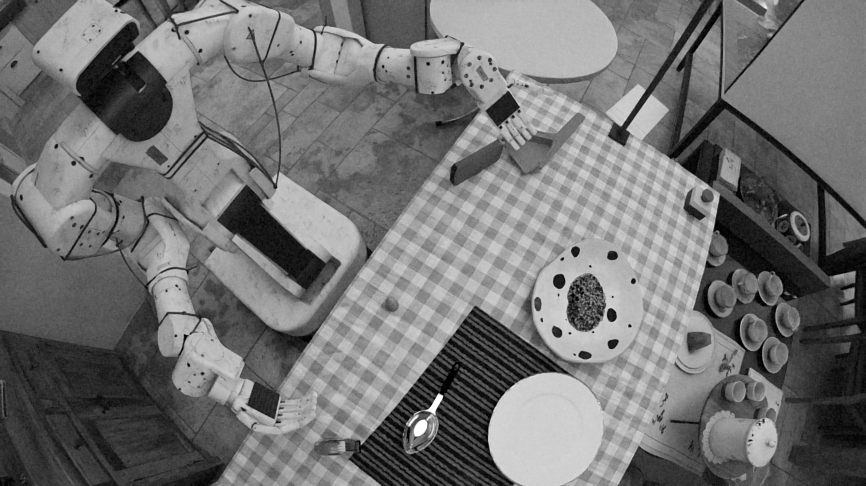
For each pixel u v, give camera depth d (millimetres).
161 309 564
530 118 973
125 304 1418
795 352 1479
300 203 1365
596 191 894
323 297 1246
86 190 389
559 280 785
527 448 672
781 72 899
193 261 1674
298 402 633
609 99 2063
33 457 589
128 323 1472
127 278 1374
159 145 479
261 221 903
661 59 2256
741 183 1267
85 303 1175
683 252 836
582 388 705
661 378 725
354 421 703
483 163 874
